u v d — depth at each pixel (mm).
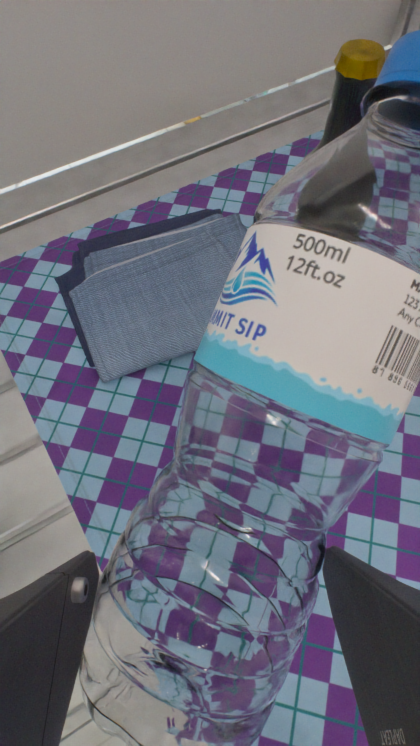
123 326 389
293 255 115
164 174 516
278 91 592
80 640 123
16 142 481
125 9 444
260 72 568
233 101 578
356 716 272
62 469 350
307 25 555
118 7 440
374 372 113
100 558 318
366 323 111
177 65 509
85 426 367
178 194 499
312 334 111
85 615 126
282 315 114
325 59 603
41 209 493
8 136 473
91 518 332
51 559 319
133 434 363
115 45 463
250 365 116
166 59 499
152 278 418
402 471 344
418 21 589
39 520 340
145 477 346
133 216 483
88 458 354
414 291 112
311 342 111
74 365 395
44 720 99
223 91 561
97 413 372
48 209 494
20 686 87
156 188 505
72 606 116
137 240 455
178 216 476
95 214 487
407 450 352
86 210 490
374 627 101
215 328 129
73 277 437
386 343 112
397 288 111
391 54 131
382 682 98
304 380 112
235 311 123
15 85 443
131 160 530
